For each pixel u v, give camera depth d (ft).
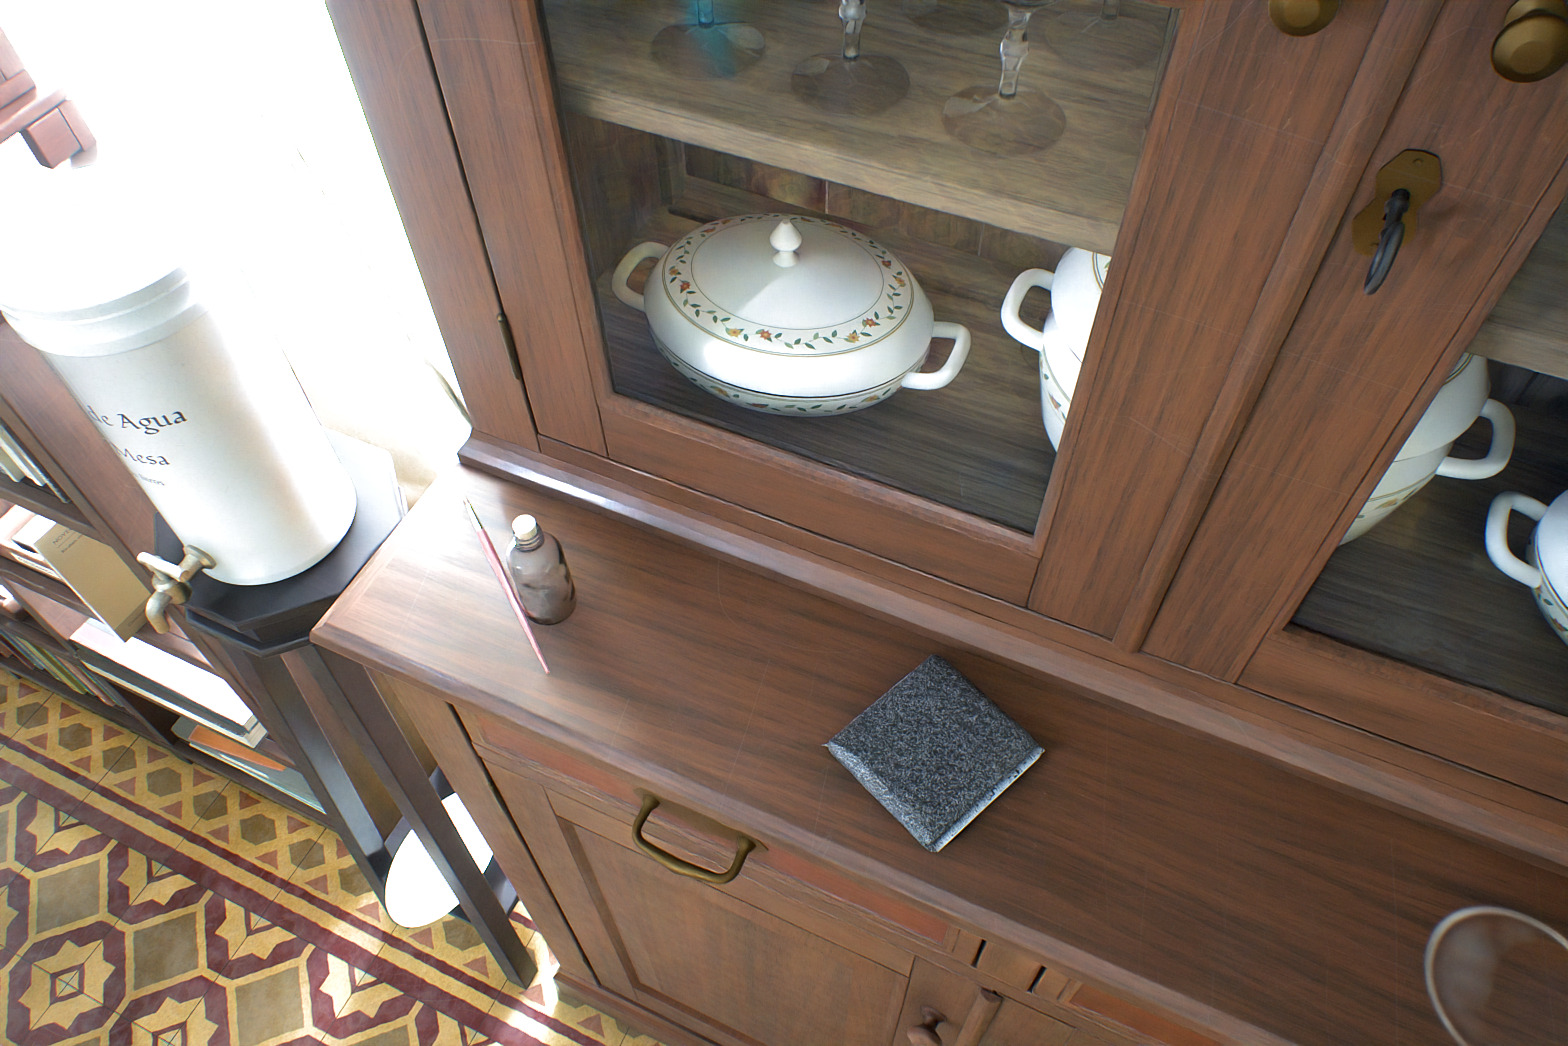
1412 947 2.212
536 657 2.631
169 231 2.367
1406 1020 2.131
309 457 2.955
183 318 2.414
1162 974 2.187
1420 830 2.354
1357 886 2.285
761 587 2.742
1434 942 2.217
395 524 3.223
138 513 3.520
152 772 6.080
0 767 6.108
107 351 2.371
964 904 2.282
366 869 4.997
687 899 3.357
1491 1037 2.112
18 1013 5.344
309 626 3.193
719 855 2.888
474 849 5.100
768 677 2.592
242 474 2.780
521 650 2.643
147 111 6.660
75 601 4.413
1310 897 2.273
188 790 6.015
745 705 2.549
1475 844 2.335
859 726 2.458
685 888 3.283
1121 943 2.223
